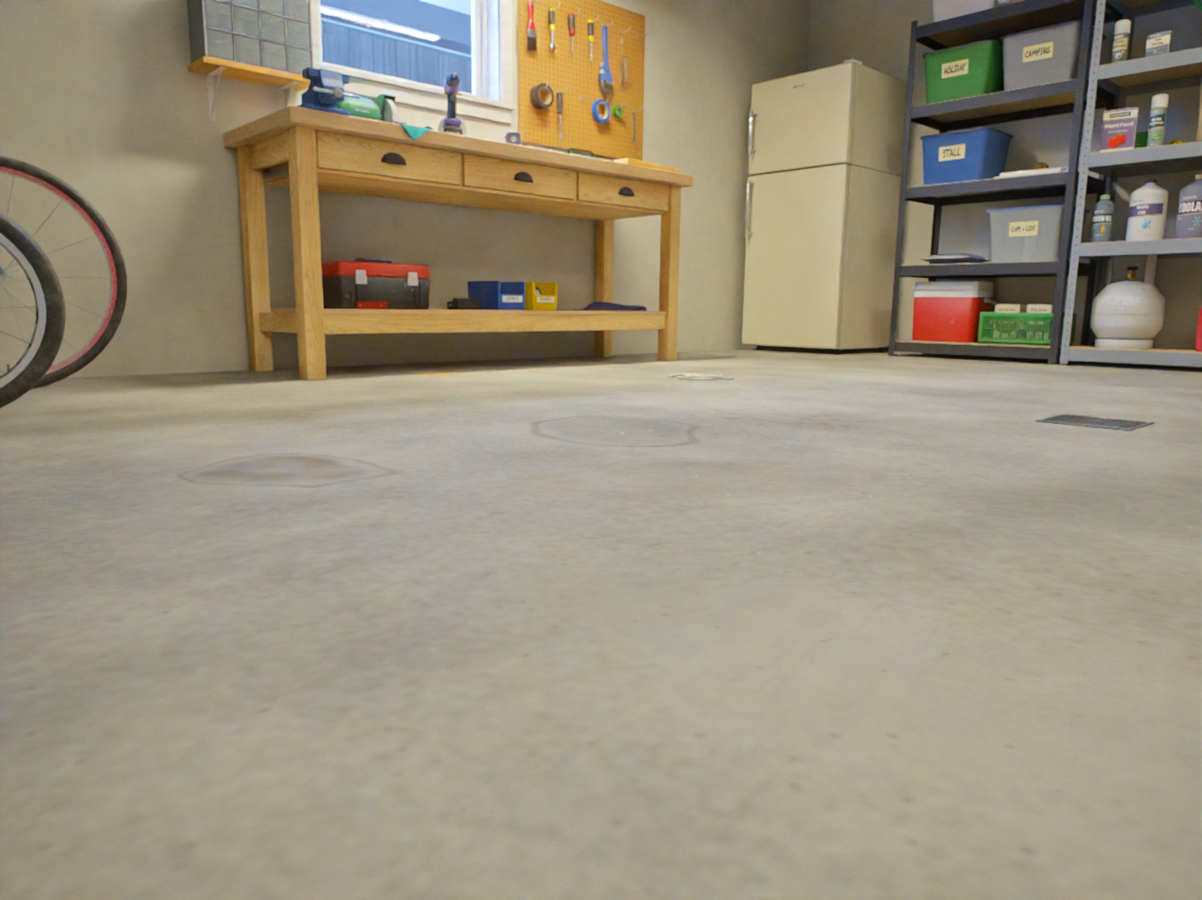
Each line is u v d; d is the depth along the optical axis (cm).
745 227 513.1
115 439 160.7
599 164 361.1
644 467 138.1
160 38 295.8
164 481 123.3
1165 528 102.3
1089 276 444.7
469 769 47.5
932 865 39.6
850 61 458.2
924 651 64.6
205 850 40.1
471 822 42.6
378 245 363.2
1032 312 440.0
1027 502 115.6
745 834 41.8
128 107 292.0
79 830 41.5
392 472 131.8
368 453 148.4
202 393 244.7
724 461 144.3
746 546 92.7
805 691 57.6
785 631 68.3
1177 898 37.5
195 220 311.7
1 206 271.3
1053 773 47.6
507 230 408.2
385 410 209.5
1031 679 59.8
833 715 54.2
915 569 85.1
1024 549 92.7
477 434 171.8
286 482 123.5
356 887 37.7
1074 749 50.3
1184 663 62.8
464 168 322.4
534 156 337.2
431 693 56.7
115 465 135.0
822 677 59.9
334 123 279.6
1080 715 54.5
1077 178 407.4
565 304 439.7
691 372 344.8
